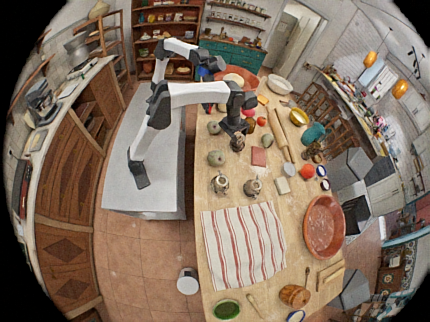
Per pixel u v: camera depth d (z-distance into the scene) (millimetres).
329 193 726
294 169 693
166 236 1082
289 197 641
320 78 2422
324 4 875
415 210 1802
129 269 802
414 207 1915
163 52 498
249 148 719
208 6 1194
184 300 802
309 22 1603
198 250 439
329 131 2425
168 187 589
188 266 998
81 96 761
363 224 1200
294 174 672
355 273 654
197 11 1246
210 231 464
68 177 592
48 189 339
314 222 593
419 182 886
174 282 880
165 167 628
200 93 354
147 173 589
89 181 899
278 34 2438
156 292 769
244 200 580
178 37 1553
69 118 555
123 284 687
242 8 1184
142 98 796
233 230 474
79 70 572
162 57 521
